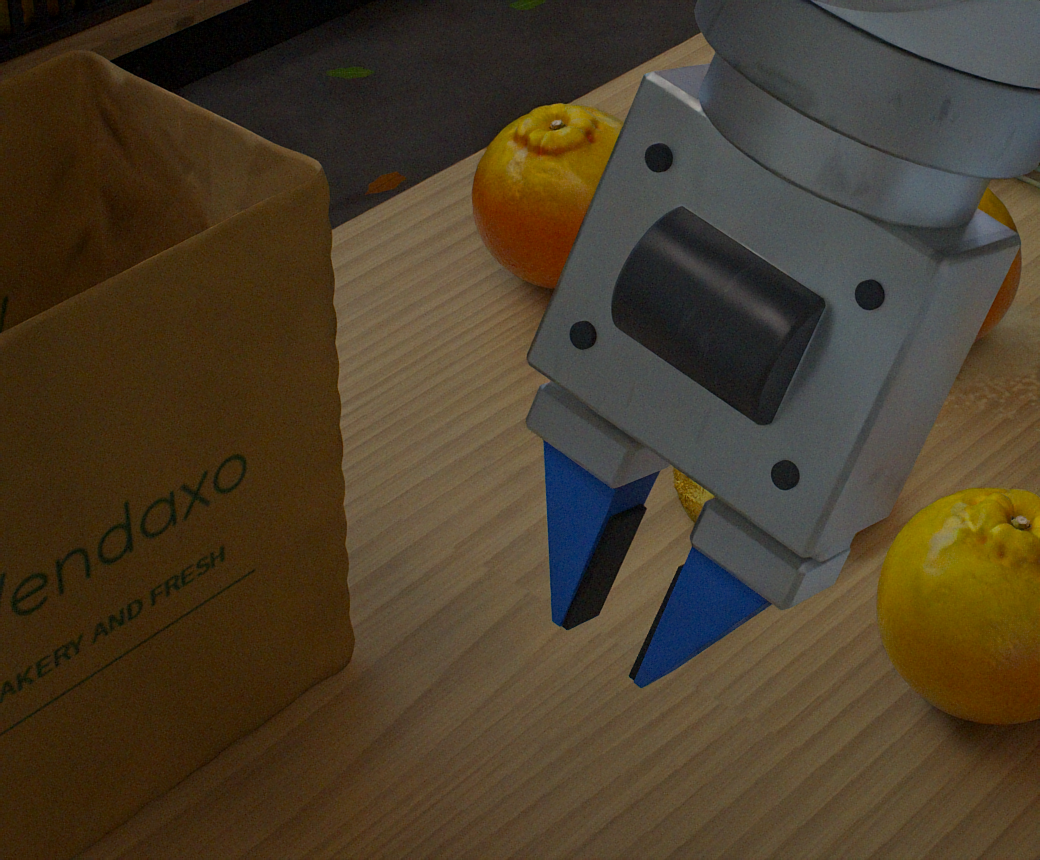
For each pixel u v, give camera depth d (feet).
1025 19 1.540
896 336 1.616
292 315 2.499
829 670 2.815
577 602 1.816
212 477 2.489
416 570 2.921
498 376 3.258
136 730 2.536
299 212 2.451
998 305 3.267
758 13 1.568
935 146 1.562
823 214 1.631
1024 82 1.567
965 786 2.675
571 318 1.736
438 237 3.535
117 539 2.411
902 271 1.608
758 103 1.600
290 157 2.494
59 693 2.424
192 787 2.613
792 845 2.588
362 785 2.627
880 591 2.718
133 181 2.677
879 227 1.612
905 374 1.638
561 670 2.790
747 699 2.768
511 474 3.084
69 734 2.457
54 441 2.295
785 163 1.595
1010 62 1.552
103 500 2.375
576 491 1.796
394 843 2.561
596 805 2.620
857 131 1.553
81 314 2.265
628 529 1.818
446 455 3.109
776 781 2.664
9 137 2.604
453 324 3.353
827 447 1.651
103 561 2.406
